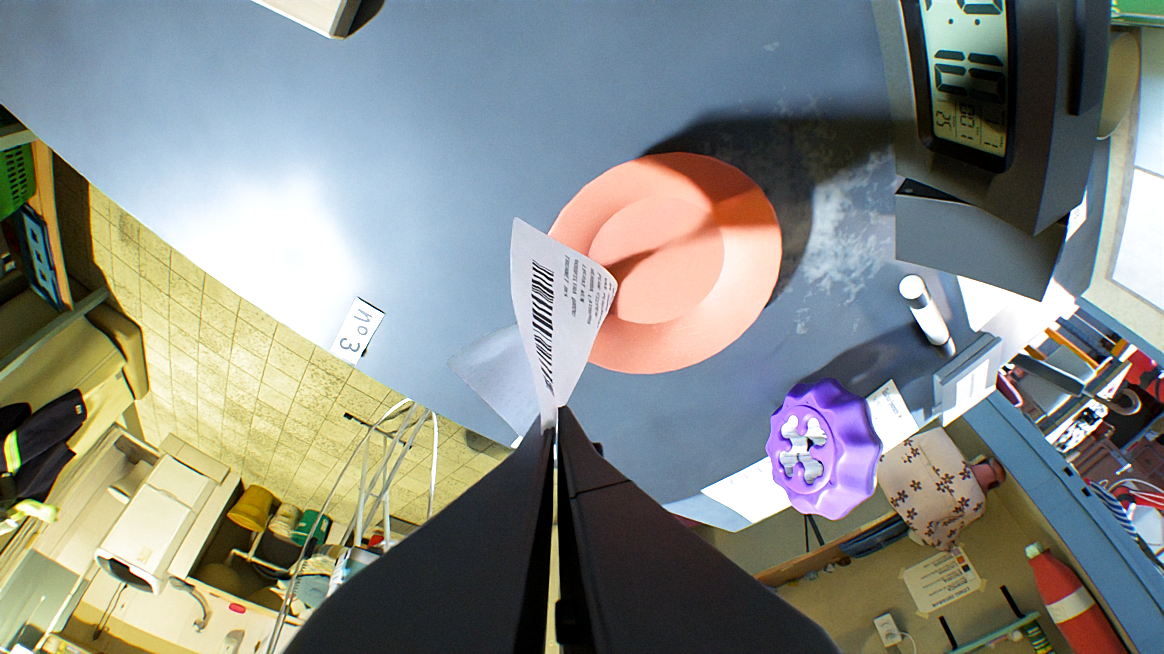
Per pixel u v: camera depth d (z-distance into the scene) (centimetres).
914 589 89.1
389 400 155.4
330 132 13.8
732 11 11.5
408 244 17.3
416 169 15.1
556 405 9.6
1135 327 15.4
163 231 15.7
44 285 82.5
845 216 16.6
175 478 173.0
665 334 19.9
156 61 10.6
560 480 6.8
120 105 11.3
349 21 11.0
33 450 68.9
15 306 80.3
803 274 18.7
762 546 151.1
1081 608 32.3
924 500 79.9
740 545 160.2
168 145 13.0
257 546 221.6
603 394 23.9
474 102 13.6
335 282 18.4
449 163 15.1
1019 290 10.2
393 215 16.4
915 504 81.9
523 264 10.7
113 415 128.6
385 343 21.0
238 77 11.8
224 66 11.4
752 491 34.4
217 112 12.6
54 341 91.5
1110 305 18.0
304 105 13.0
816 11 11.1
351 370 144.3
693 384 23.6
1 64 7.6
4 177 48.3
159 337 133.2
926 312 18.7
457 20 11.7
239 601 165.4
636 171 13.9
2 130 39.9
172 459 178.6
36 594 105.1
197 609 163.3
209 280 115.6
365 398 154.9
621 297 19.0
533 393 12.7
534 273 11.0
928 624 77.7
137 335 126.9
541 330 10.0
